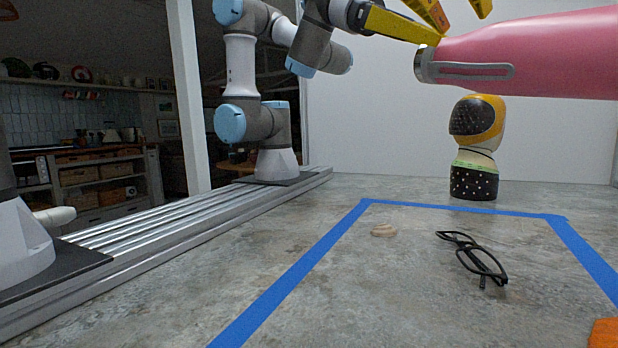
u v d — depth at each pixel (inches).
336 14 17.39
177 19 54.91
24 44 111.12
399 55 35.51
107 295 13.26
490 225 19.53
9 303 10.15
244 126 24.60
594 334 9.38
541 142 30.43
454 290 12.45
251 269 15.05
